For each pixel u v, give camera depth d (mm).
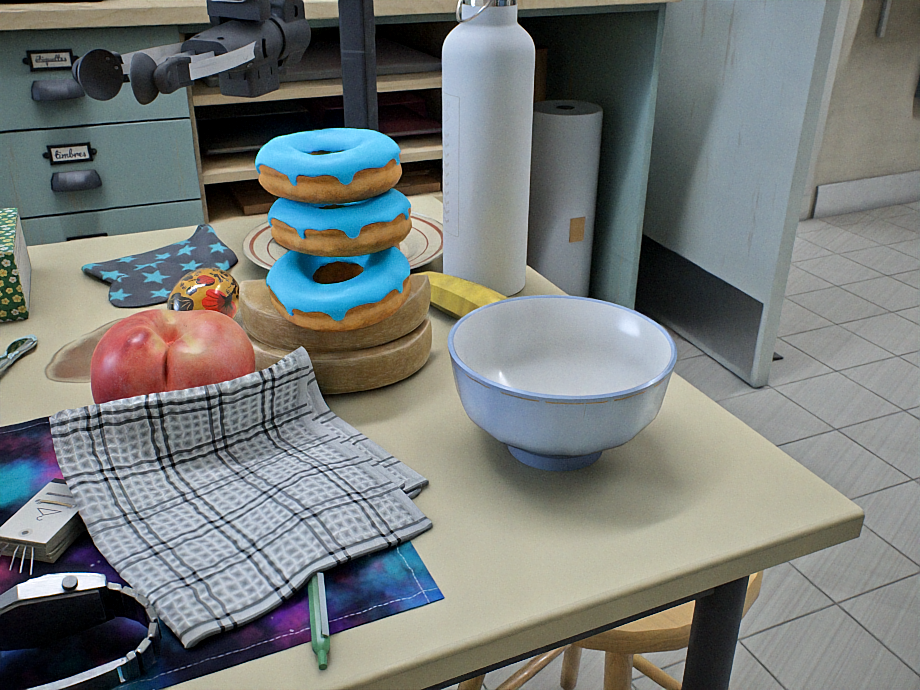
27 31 1395
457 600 434
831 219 3228
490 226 725
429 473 528
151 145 1539
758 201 1982
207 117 1788
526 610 428
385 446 554
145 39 1467
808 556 1582
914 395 2095
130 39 1458
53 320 713
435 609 428
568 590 440
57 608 388
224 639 409
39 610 384
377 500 487
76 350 665
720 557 466
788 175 1883
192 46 807
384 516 478
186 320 537
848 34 2956
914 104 3217
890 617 1452
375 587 440
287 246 576
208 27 1517
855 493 1750
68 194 1517
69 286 774
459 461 540
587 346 586
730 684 1325
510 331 583
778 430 1952
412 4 1604
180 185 1587
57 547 456
